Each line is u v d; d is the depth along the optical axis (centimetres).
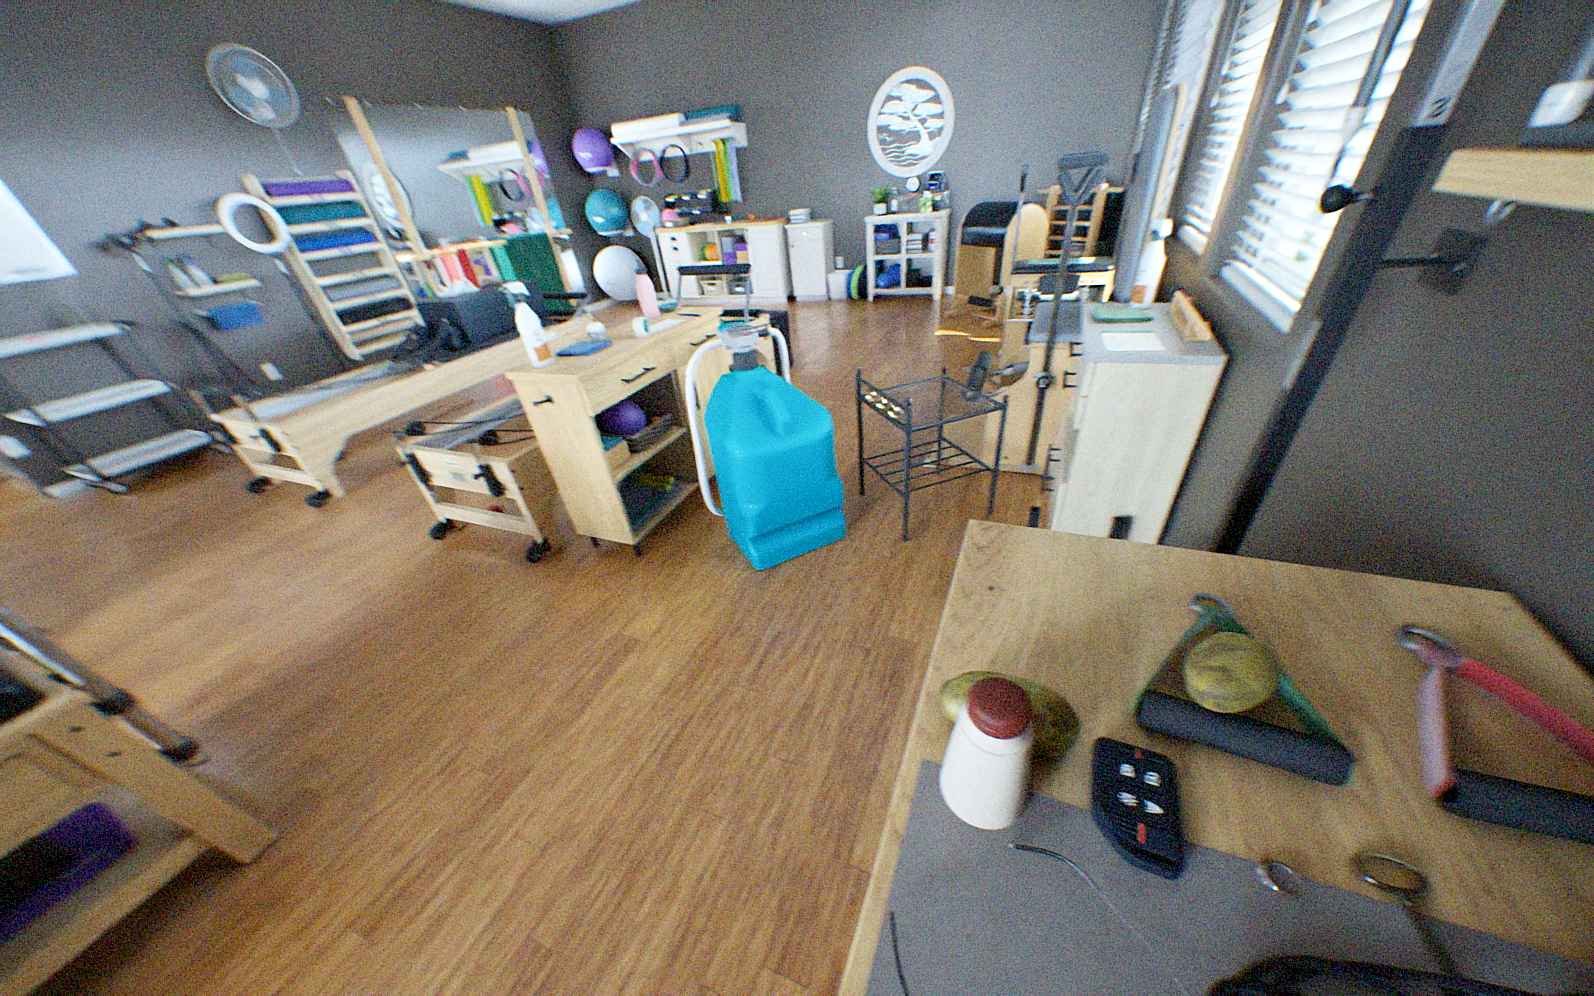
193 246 366.8
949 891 33.7
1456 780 34.1
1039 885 33.5
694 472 244.2
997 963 30.5
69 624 217.6
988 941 31.4
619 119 612.0
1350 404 82.0
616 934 108.6
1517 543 51.4
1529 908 30.4
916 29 468.8
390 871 123.3
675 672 165.6
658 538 229.8
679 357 216.4
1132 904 32.3
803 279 601.1
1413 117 61.2
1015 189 506.4
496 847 125.7
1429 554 61.9
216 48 362.4
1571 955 28.6
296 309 422.4
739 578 201.6
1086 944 30.9
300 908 118.5
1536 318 53.4
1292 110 137.3
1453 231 66.0
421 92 478.8
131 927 118.5
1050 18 433.3
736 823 125.1
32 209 307.3
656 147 612.0
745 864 117.4
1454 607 48.8
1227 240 166.8
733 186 593.6
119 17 324.4
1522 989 27.6
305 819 136.2
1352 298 70.5
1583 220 50.3
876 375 379.6
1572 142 32.6
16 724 93.9
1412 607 49.3
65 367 326.1
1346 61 114.0
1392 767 37.6
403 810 135.7
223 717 167.7
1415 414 67.9
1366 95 75.7
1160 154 172.0
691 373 194.0
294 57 398.7
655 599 195.9
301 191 401.9
